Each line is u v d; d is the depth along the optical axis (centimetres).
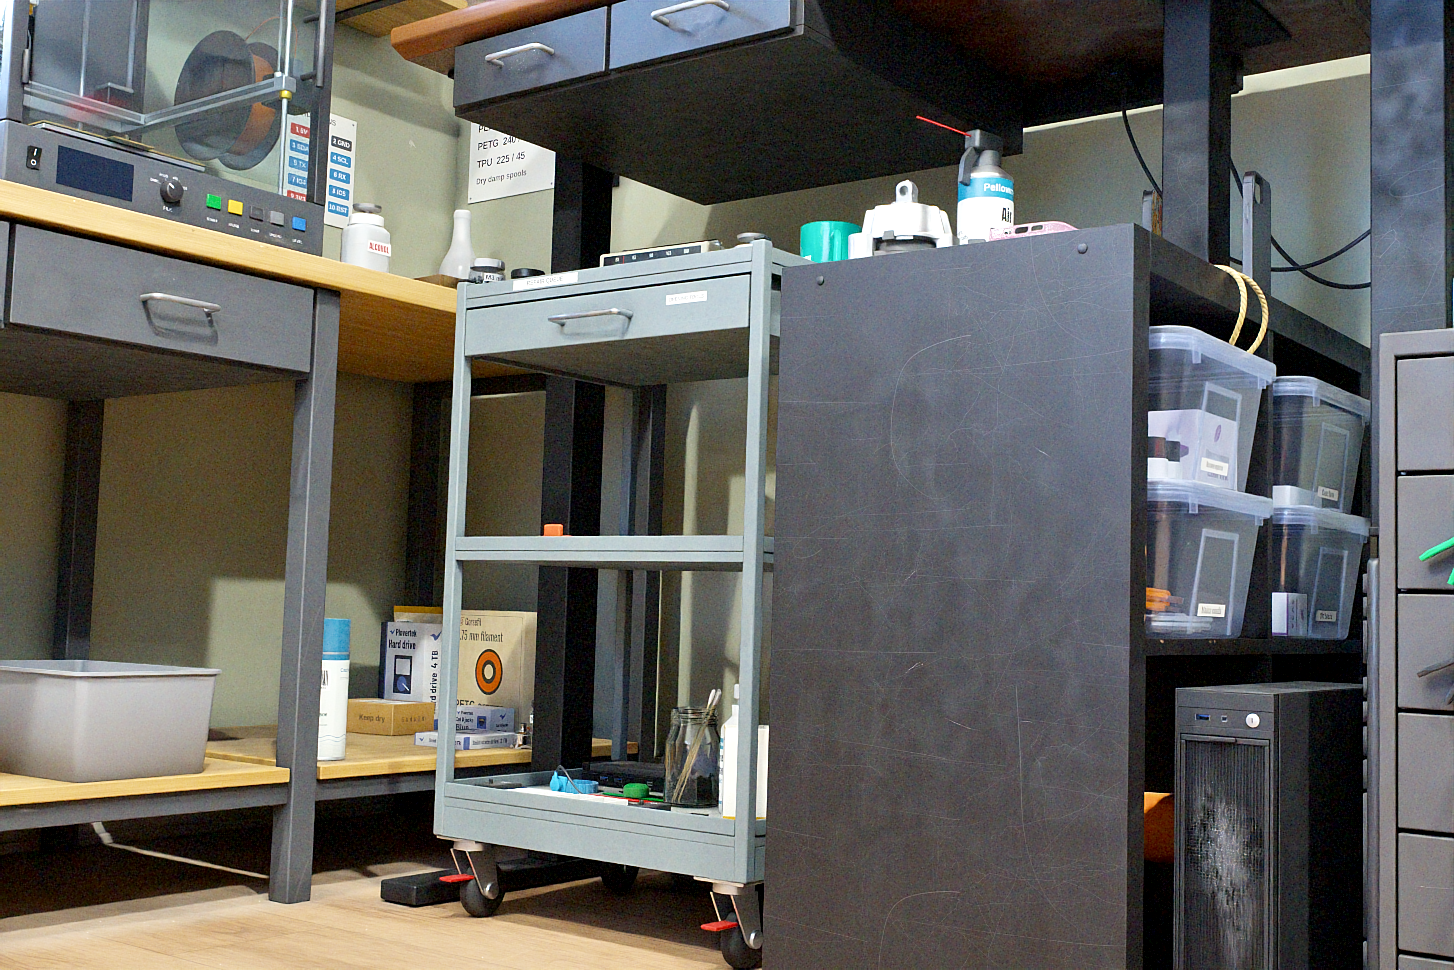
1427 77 163.5
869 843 154.6
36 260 181.2
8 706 193.8
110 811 189.4
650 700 268.3
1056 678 144.2
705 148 225.6
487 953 183.1
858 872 155.1
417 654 278.2
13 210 178.2
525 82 204.3
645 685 267.4
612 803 193.0
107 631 257.2
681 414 280.5
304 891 210.5
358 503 299.0
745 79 195.7
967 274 153.1
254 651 279.7
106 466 257.7
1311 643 182.4
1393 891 135.3
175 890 216.0
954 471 152.2
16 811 180.1
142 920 195.6
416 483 304.5
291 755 210.0
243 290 203.6
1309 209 216.6
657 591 270.4
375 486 302.4
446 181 318.8
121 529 259.6
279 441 285.0
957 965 147.8
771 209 272.1
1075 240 146.5
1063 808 142.8
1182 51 182.4
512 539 199.2
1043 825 143.8
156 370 209.7
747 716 175.0
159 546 265.1
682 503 278.7
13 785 182.1
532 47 199.7
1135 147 214.4
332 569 293.8
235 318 202.5
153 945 181.9
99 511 256.5
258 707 280.1
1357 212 212.7
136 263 191.4
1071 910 141.5
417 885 208.9
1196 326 172.3
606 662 286.4
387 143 306.7
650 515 269.4
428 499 304.4
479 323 205.7
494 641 270.4
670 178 241.9
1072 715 142.9
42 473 248.9
